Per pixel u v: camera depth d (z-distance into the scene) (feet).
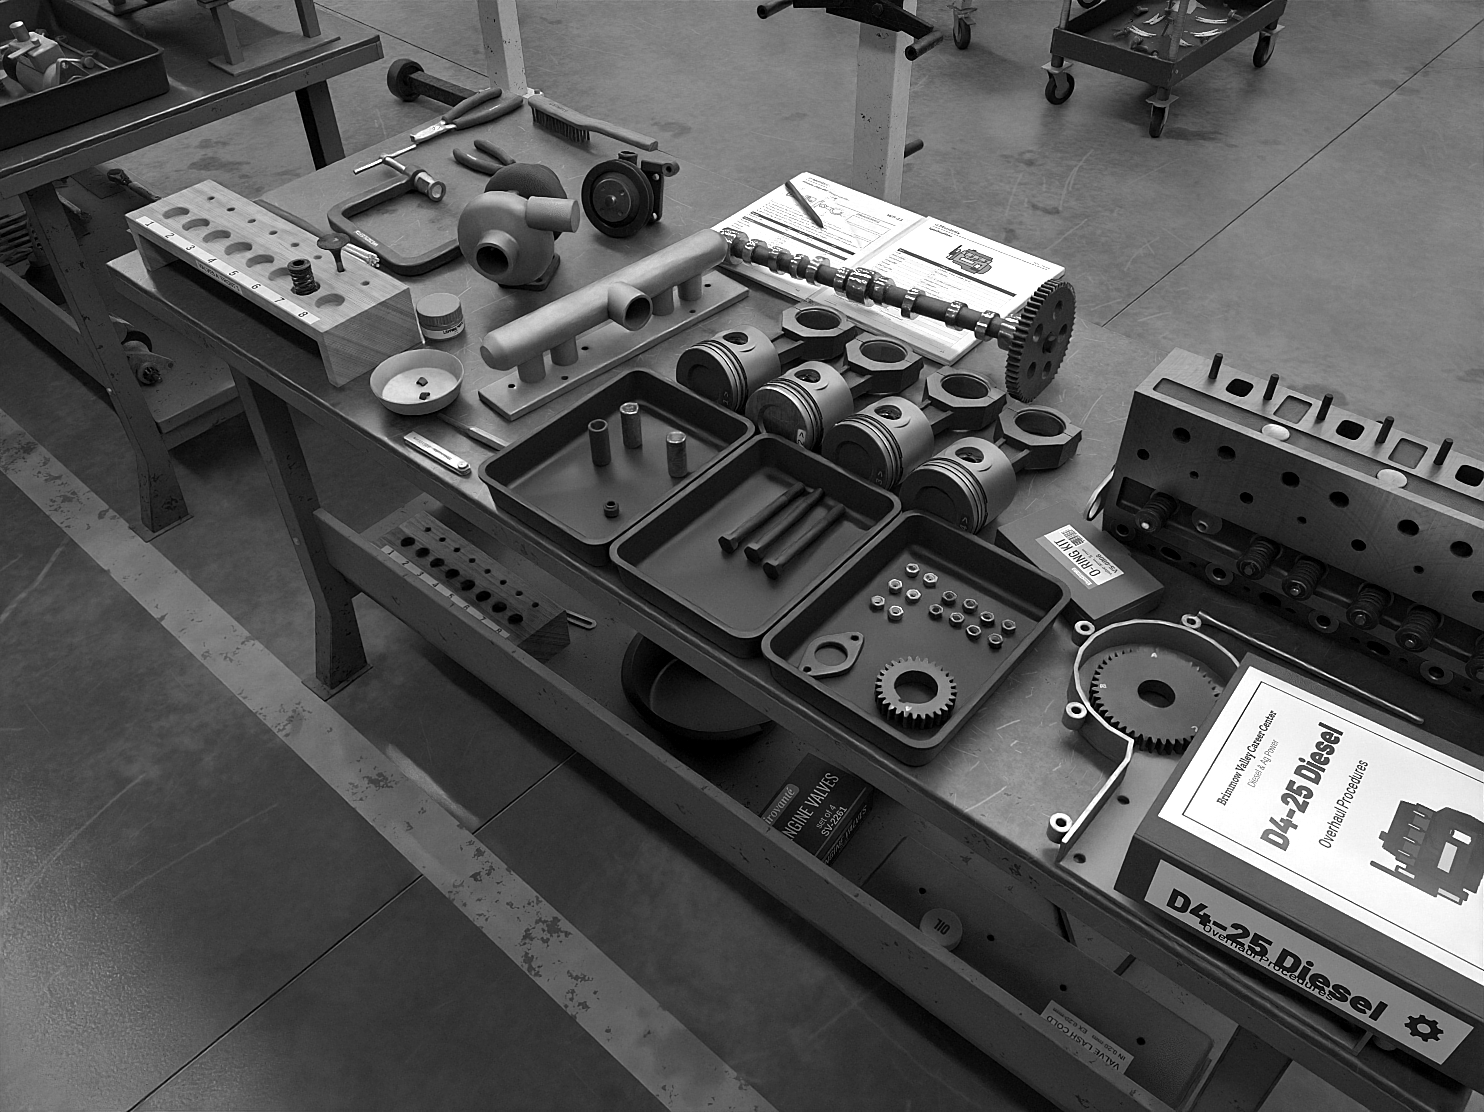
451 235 5.827
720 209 5.977
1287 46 14.093
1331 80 13.432
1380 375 9.592
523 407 4.810
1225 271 10.690
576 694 5.738
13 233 9.776
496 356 4.706
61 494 8.745
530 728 7.216
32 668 7.586
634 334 5.155
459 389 4.840
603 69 13.835
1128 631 3.879
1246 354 9.810
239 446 9.112
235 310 5.387
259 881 6.510
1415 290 10.445
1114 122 12.761
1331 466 3.571
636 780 5.752
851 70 13.747
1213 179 11.869
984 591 4.111
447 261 5.627
